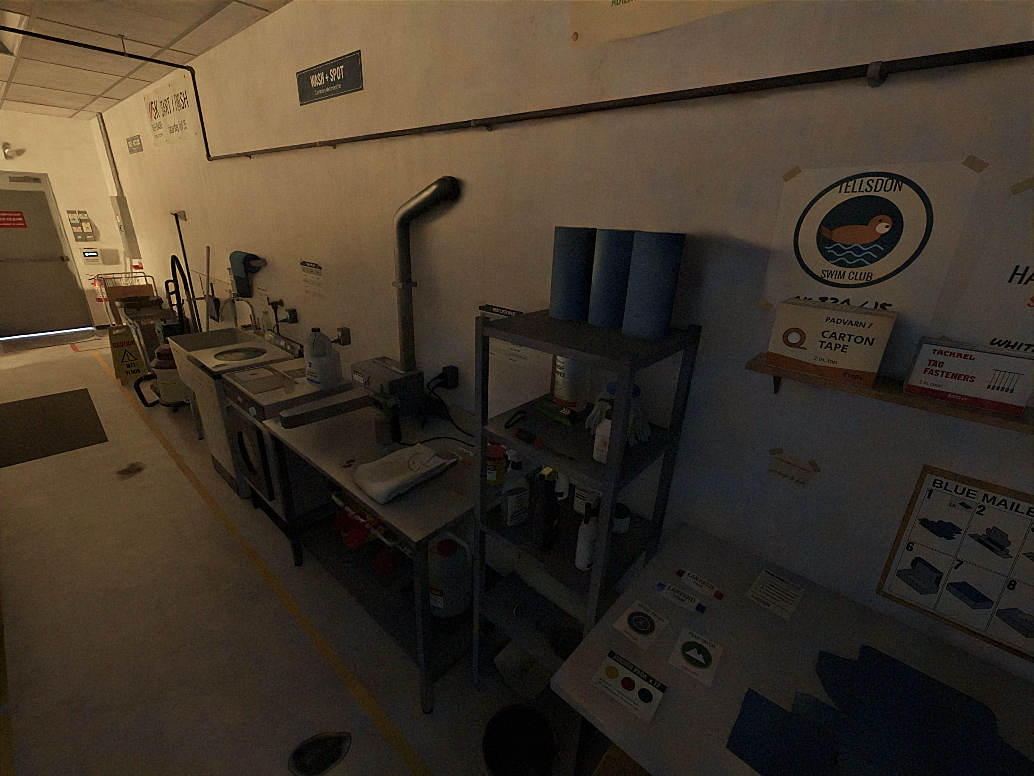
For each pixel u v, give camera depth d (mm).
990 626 922
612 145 1295
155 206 4742
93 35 2738
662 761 804
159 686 1771
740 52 1038
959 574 953
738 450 1274
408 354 2147
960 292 898
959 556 955
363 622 2078
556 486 1603
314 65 2178
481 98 1563
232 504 2852
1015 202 821
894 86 887
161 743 1586
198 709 1696
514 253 1640
